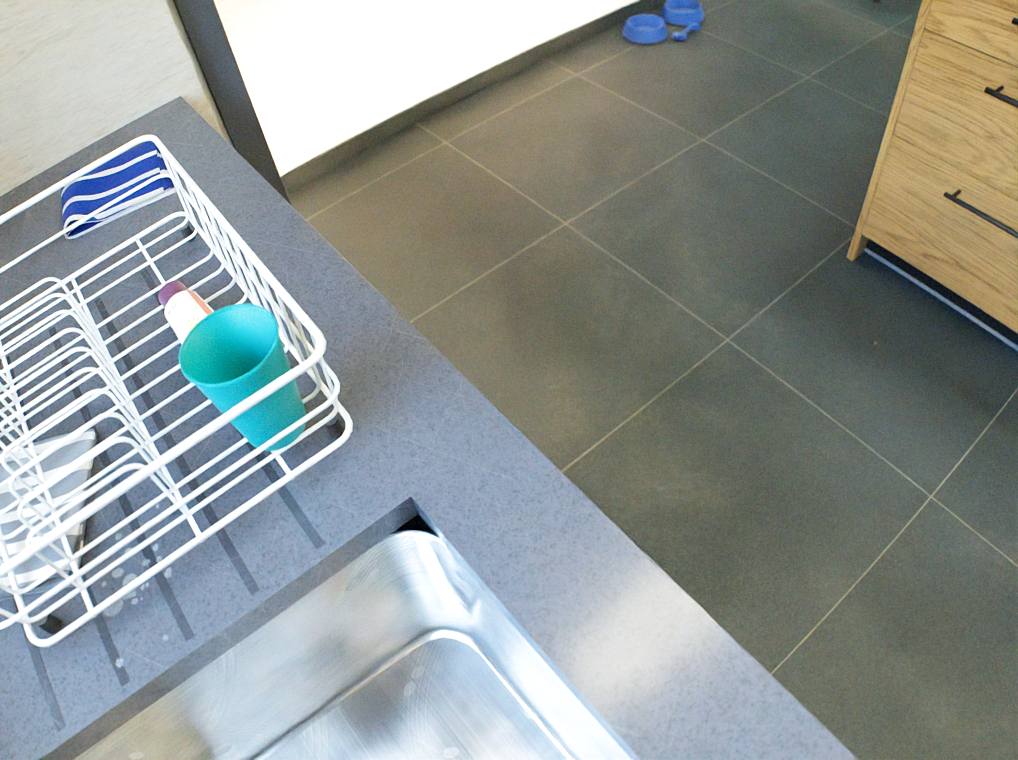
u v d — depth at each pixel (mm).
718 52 2628
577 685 455
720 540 1460
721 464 1567
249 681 566
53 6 822
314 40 2090
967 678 1212
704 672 449
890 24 2685
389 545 578
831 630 1313
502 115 2489
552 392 1739
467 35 2432
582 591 494
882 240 1763
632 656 462
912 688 1220
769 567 1410
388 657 691
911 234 1675
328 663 627
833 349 1719
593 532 521
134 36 914
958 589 1318
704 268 1931
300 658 594
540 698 595
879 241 1773
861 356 1696
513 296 1945
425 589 643
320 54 2133
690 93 2463
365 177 2356
